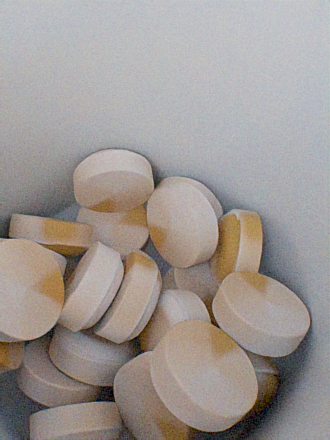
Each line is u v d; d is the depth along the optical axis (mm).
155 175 501
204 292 446
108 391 453
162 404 353
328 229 360
